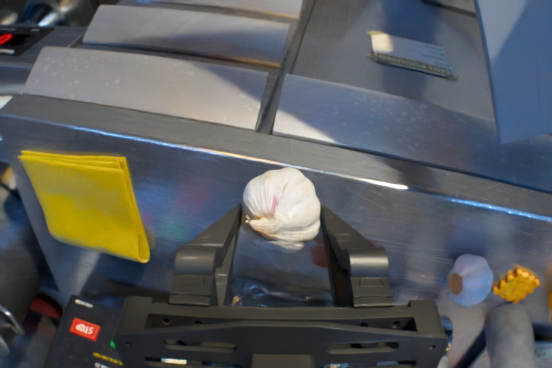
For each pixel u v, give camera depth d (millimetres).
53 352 449
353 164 390
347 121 419
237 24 546
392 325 193
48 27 575
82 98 431
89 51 453
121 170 410
